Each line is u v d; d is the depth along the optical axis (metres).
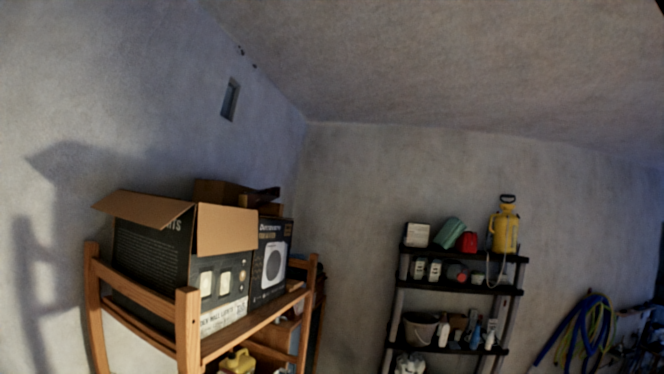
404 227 1.979
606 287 1.341
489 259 1.403
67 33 0.392
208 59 1.039
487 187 1.829
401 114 1.884
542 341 1.487
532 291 1.605
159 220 0.460
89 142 0.571
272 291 0.954
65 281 0.489
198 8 0.887
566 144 1.642
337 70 1.405
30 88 0.333
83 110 0.529
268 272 0.914
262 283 0.874
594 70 0.733
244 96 1.376
